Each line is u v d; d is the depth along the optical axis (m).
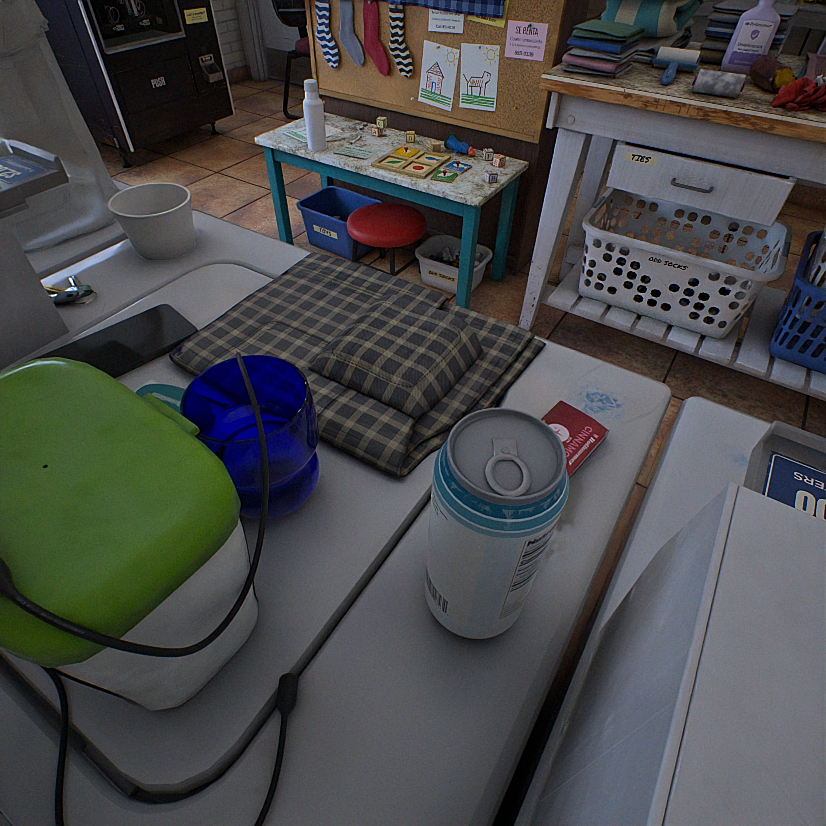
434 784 0.282
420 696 0.312
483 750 0.294
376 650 0.330
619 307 1.822
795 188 2.840
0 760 0.287
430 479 0.422
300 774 0.285
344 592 0.355
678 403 1.791
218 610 0.266
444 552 0.270
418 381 0.456
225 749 0.292
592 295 1.844
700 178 1.363
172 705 0.287
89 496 0.229
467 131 2.060
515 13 1.706
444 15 1.824
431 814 0.273
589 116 1.434
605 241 1.674
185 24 2.870
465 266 1.942
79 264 0.637
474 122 1.997
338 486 0.415
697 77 1.256
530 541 0.241
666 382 1.863
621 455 0.443
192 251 0.663
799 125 1.173
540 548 0.255
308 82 1.850
